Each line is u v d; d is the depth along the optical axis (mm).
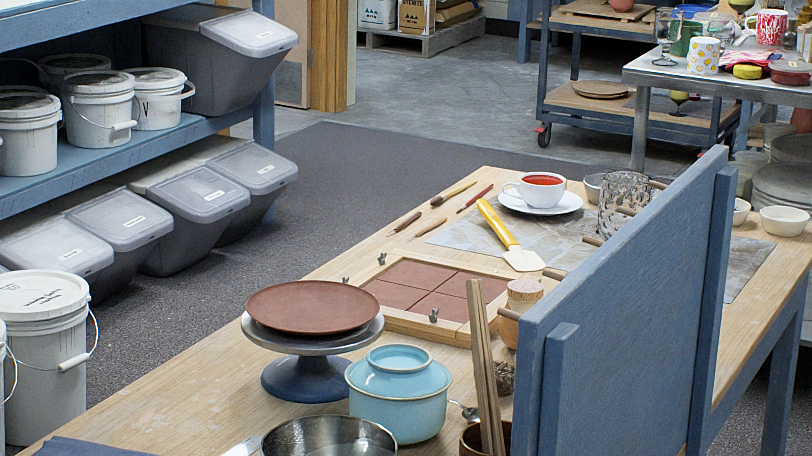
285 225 5178
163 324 4301
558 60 7888
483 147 6213
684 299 1708
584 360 1378
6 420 3540
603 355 1435
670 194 1584
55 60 4650
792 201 3790
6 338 3319
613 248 1413
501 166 5953
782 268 2477
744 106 5801
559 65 7771
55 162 4175
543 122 6208
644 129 3818
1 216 3951
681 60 3844
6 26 3722
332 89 6653
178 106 4637
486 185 2876
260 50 4613
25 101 4151
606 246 1418
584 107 6081
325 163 5919
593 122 6081
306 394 1932
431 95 7057
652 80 3728
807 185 3846
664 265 1592
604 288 1396
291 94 6709
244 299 4506
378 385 1785
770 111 5364
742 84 3622
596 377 1427
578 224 2662
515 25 8403
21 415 3523
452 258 2476
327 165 5894
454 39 8091
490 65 7722
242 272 4725
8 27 3729
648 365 1608
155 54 4783
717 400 1996
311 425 1744
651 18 5920
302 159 5964
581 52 8101
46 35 3869
